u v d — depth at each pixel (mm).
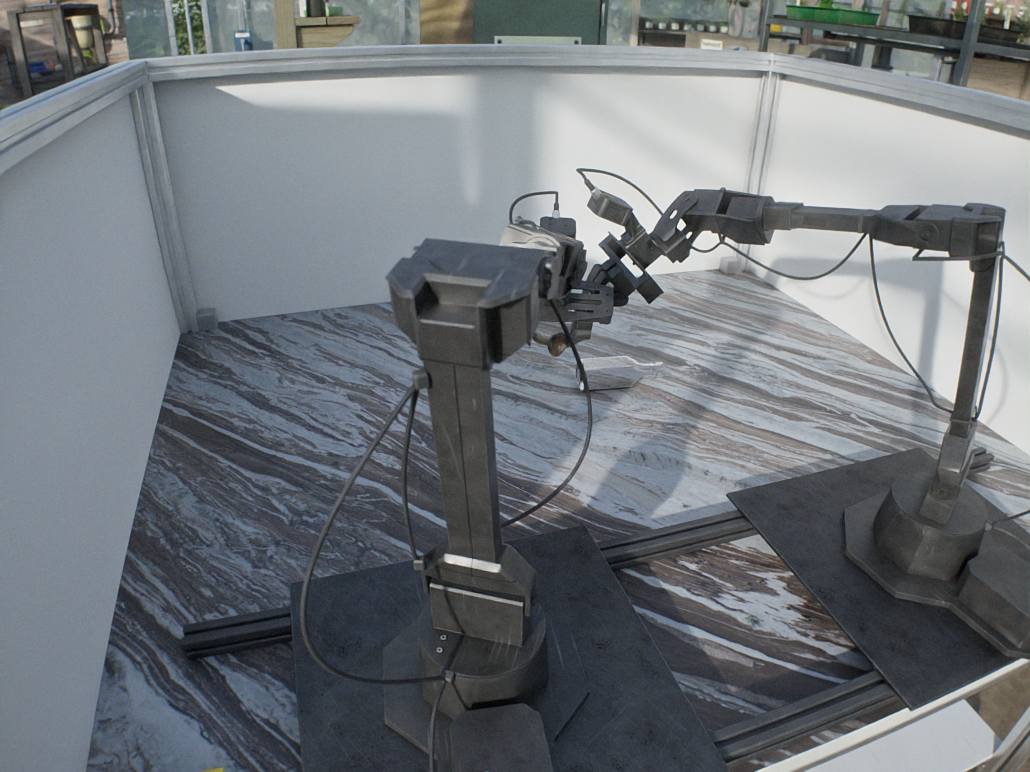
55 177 769
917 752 1183
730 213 843
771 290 1726
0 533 532
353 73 1323
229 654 736
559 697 659
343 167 1410
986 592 731
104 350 900
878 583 806
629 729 638
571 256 709
